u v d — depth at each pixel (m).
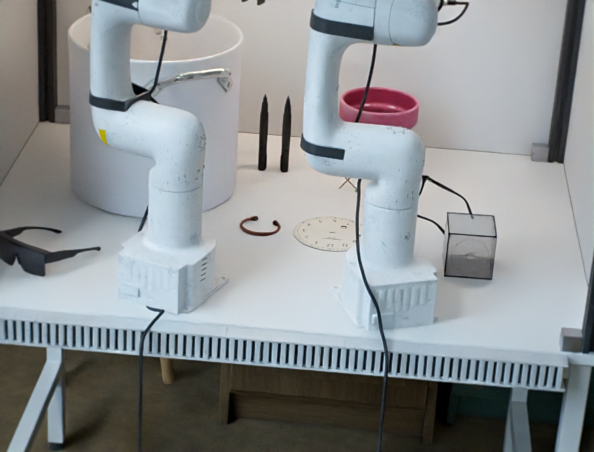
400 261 2.297
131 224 2.564
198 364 3.585
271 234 2.555
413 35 2.164
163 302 2.300
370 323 2.281
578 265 2.522
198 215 2.310
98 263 2.433
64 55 2.911
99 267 2.421
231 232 2.559
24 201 2.621
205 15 2.176
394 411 3.347
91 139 2.563
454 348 2.262
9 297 2.318
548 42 2.834
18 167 2.745
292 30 2.859
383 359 2.258
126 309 2.305
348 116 2.755
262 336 2.262
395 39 2.174
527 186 2.797
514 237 2.603
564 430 2.330
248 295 2.366
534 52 2.843
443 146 2.934
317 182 2.760
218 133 2.579
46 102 2.929
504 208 2.706
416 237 2.581
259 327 2.281
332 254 2.507
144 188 2.561
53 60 2.886
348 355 2.259
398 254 2.290
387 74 2.882
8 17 2.636
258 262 2.467
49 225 2.544
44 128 2.912
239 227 2.577
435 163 2.868
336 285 2.400
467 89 2.883
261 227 2.582
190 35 2.735
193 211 2.296
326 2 2.170
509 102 2.888
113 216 2.588
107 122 2.272
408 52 2.861
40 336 2.283
